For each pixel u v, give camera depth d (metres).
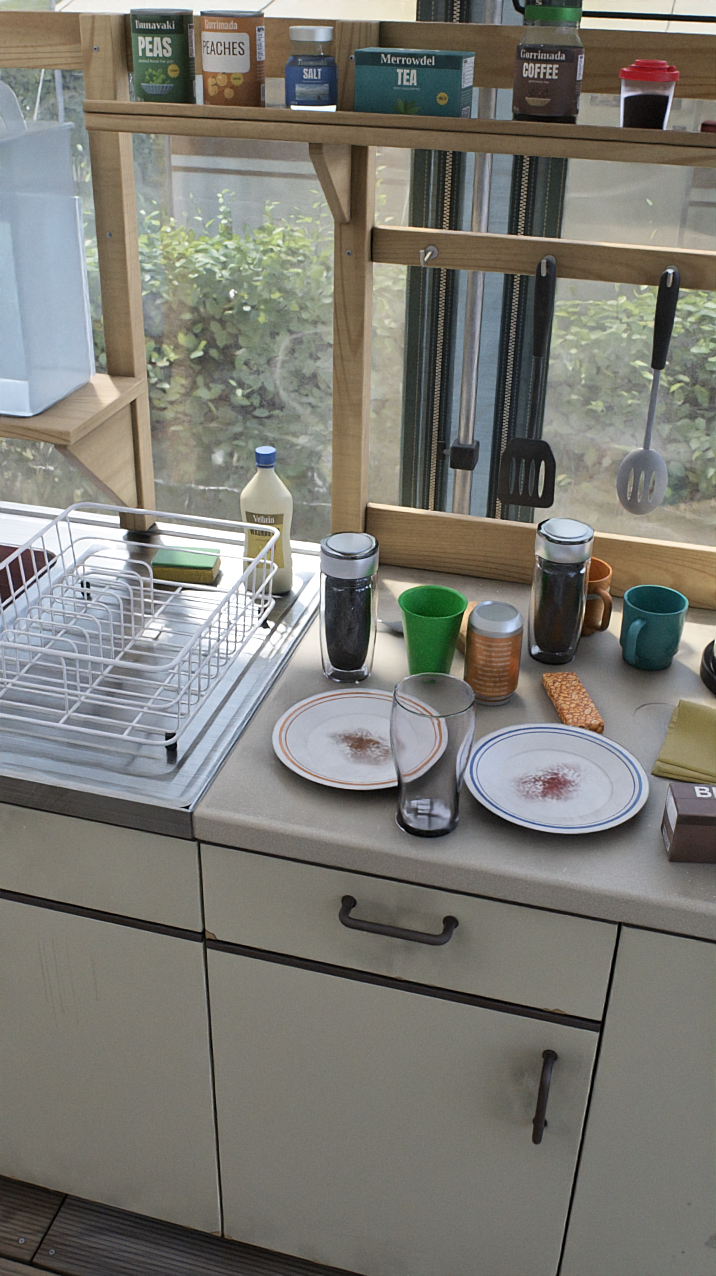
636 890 1.165
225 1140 1.534
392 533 1.744
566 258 1.494
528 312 1.625
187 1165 1.582
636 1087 1.298
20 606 1.636
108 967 1.434
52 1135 1.633
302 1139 1.492
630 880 1.178
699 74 1.375
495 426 1.712
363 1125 1.448
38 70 12.178
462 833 1.236
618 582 1.686
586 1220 1.424
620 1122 1.330
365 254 1.537
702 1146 1.315
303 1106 1.461
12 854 1.385
